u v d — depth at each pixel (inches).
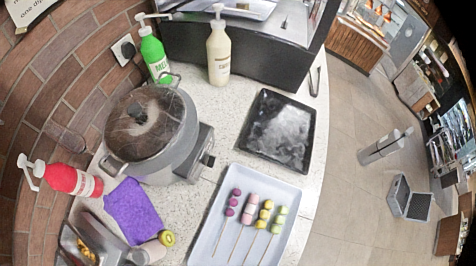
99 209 14.81
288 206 14.85
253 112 18.35
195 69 22.58
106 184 15.99
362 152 50.54
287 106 19.50
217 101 20.01
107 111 18.10
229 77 21.74
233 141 17.85
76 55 9.86
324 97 20.63
